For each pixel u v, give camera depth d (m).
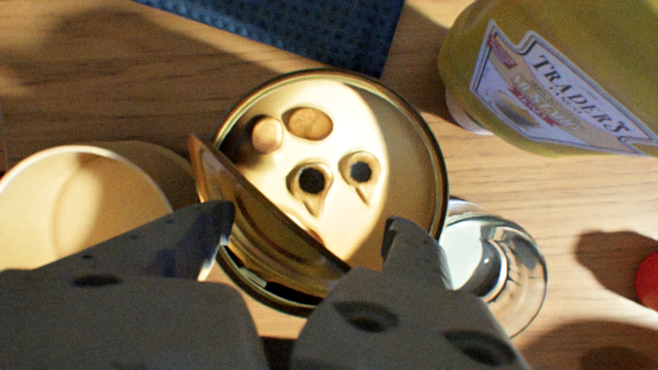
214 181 0.119
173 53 0.208
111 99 0.211
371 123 0.143
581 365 0.218
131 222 0.205
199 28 0.207
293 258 0.124
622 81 0.081
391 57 0.207
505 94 0.136
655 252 0.211
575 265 0.214
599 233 0.212
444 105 0.208
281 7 0.199
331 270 0.111
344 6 0.198
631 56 0.074
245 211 0.123
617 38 0.074
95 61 0.209
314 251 0.112
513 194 0.211
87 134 0.213
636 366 0.217
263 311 0.219
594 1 0.072
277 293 0.147
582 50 0.082
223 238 0.106
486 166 0.211
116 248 0.072
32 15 0.208
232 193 0.117
